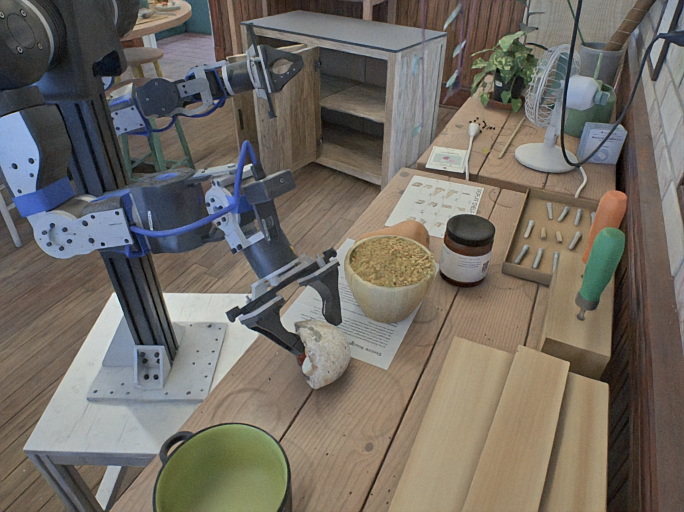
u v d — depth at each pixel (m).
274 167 2.491
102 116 0.710
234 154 2.991
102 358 1.038
